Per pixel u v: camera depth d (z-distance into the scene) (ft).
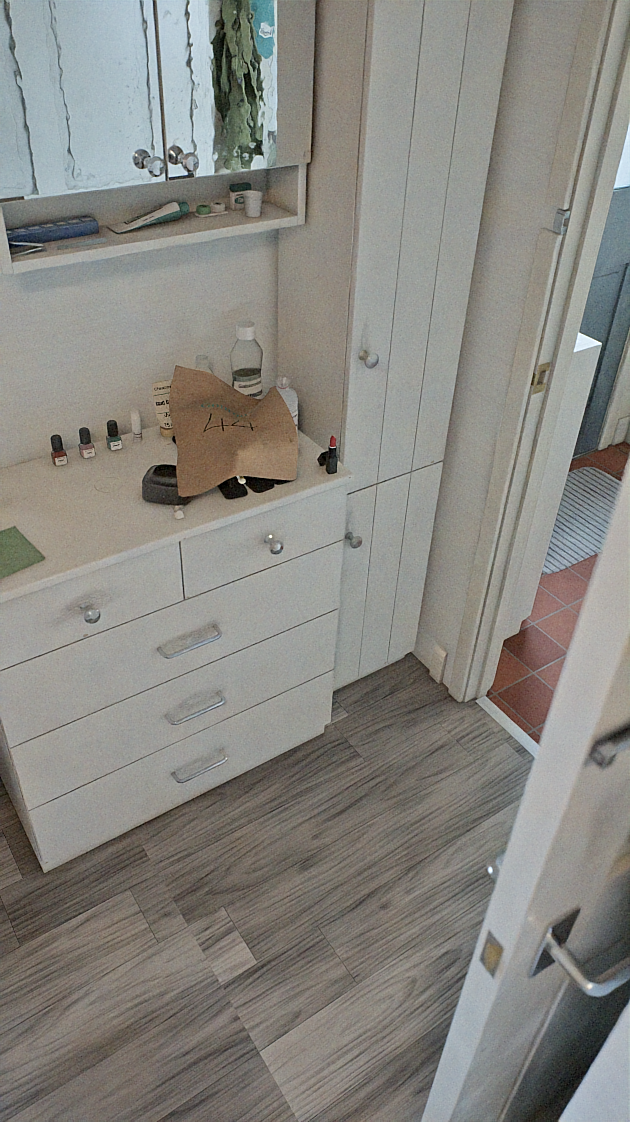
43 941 5.915
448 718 7.649
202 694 6.072
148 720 5.892
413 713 7.682
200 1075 5.279
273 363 6.450
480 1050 2.965
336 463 5.614
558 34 4.752
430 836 6.679
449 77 4.826
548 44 4.826
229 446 5.237
